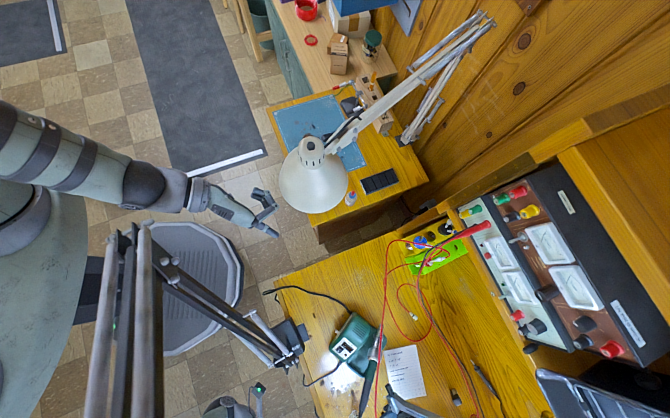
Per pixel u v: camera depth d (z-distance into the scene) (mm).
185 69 1759
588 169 239
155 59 1761
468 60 756
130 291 229
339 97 933
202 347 1327
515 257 371
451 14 753
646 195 235
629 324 272
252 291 1419
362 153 880
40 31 1745
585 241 294
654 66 420
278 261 1474
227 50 1834
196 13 1895
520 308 407
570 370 416
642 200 233
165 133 1624
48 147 274
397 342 710
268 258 1474
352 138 466
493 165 812
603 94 494
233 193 1559
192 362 1306
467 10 700
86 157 306
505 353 726
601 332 296
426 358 705
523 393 702
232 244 1380
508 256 379
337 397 663
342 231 1299
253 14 1608
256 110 1725
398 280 755
